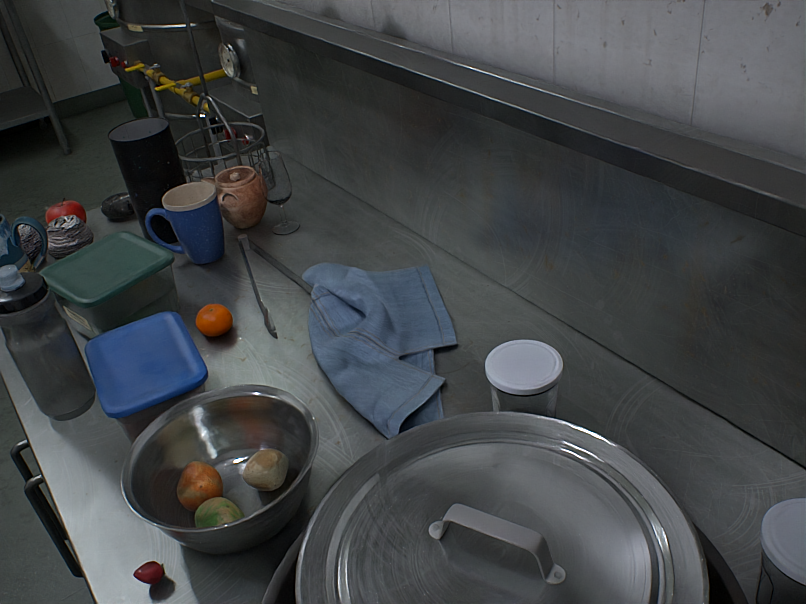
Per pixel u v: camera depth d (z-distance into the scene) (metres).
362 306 1.063
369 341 0.997
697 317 0.831
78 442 0.951
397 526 0.596
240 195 1.307
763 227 0.714
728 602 0.620
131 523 0.834
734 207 0.667
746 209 0.658
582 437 0.651
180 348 0.945
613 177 0.848
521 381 0.811
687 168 0.692
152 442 0.830
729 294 0.781
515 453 0.645
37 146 4.018
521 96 0.875
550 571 0.545
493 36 0.980
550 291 1.034
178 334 0.969
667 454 0.829
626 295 0.911
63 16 4.121
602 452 0.635
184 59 2.790
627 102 0.842
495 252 1.106
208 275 1.247
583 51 0.864
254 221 1.353
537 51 0.925
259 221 1.373
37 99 3.883
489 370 0.832
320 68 1.321
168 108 2.952
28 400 1.031
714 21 0.715
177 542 0.806
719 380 0.842
